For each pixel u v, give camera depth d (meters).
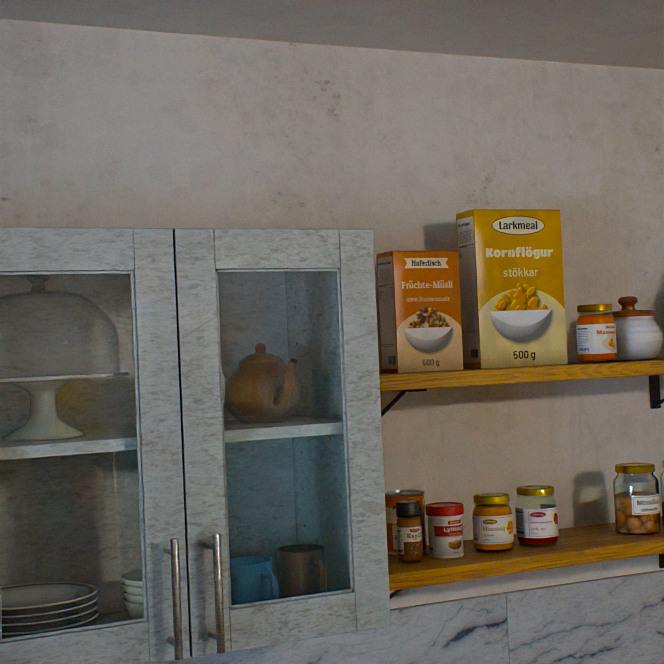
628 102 2.604
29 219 2.047
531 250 2.303
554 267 2.323
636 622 2.553
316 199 2.279
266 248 1.870
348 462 1.922
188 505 1.802
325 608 1.892
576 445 2.515
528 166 2.488
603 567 2.533
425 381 2.101
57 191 2.069
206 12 2.048
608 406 2.554
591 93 2.563
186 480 1.802
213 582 1.815
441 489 2.373
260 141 2.234
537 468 2.472
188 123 2.175
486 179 2.443
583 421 2.525
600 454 2.541
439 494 2.371
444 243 2.396
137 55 2.139
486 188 2.442
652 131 2.629
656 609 2.577
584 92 2.555
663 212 2.635
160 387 1.789
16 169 2.041
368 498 1.931
